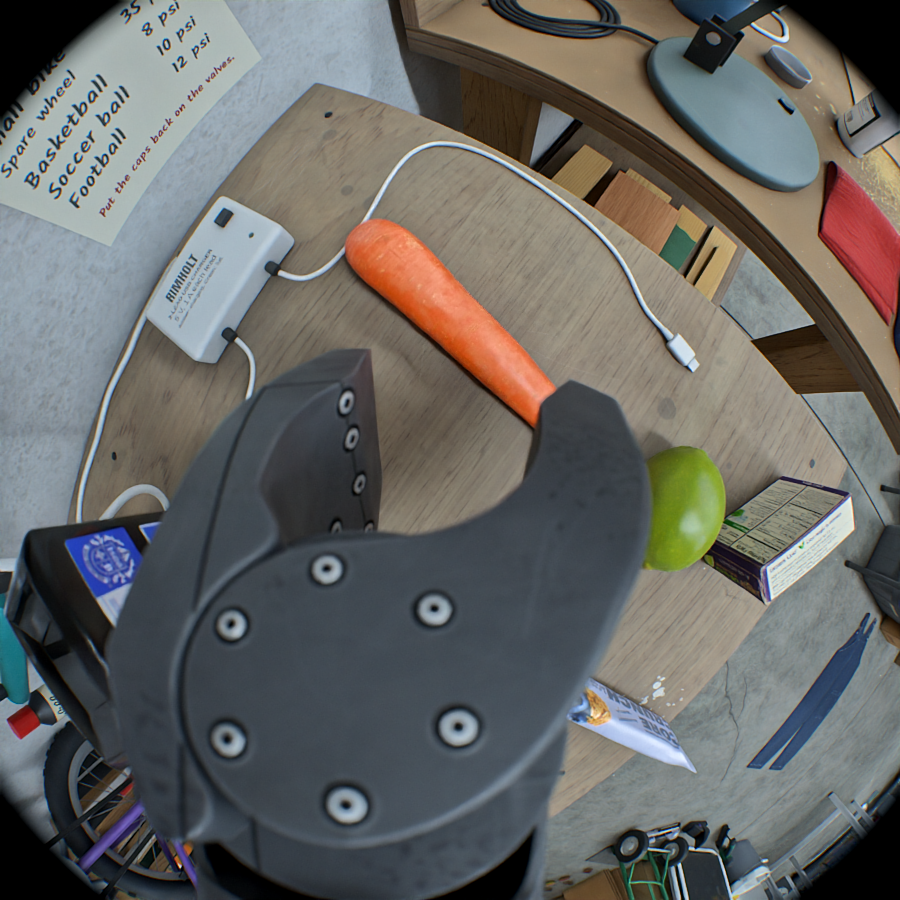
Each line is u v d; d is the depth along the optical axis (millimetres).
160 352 245
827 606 1115
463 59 233
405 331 235
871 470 1053
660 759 197
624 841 1220
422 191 225
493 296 230
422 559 56
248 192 231
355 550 57
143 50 88
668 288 223
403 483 243
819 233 204
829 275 209
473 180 223
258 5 117
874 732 1159
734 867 1088
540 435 82
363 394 114
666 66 183
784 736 1173
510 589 53
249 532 57
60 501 251
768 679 1157
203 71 136
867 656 1121
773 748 1184
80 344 203
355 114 221
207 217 204
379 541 58
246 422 78
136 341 244
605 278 225
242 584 51
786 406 223
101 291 196
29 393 173
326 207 229
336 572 53
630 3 188
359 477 119
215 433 74
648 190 821
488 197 224
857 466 1058
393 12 199
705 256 840
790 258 216
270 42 154
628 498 67
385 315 234
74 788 264
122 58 82
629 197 828
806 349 341
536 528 61
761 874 902
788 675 1152
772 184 197
